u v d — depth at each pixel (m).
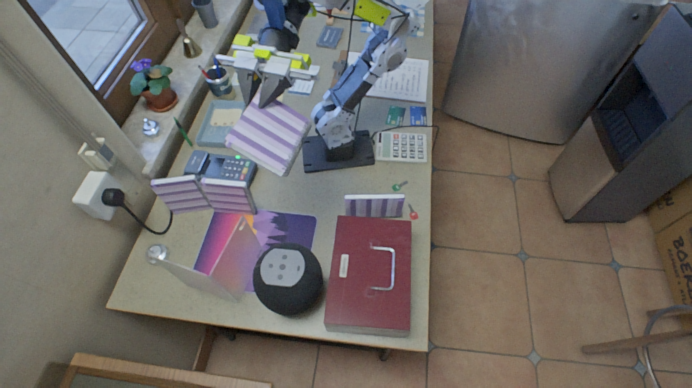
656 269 1.677
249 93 0.630
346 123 0.946
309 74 0.614
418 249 0.918
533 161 2.008
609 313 1.565
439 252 1.711
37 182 0.648
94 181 0.753
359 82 0.856
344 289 0.772
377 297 0.764
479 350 1.481
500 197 1.879
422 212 0.975
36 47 0.618
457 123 2.149
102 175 0.760
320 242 0.924
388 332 0.766
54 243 0.696
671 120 1.165
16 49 0.583
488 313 1.561
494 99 1.899
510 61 1.691
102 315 0.844
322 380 1.413
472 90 1.917
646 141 1.265
